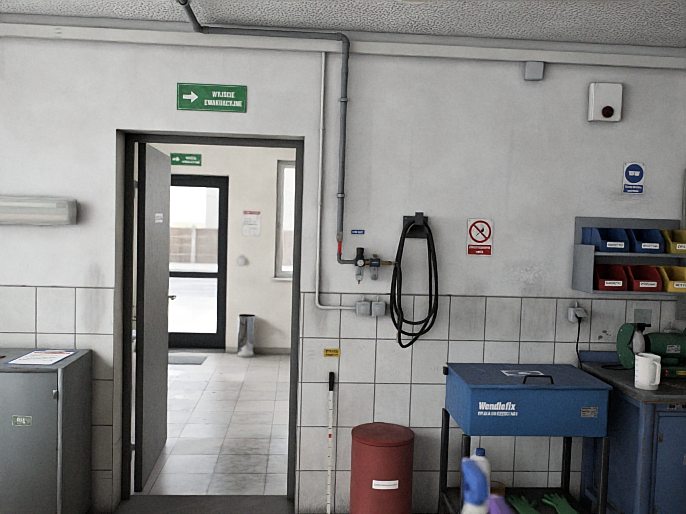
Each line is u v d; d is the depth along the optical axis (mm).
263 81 3464
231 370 6937
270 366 7177
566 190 3616
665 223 3661
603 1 2906
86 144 3420
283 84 3472
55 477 3070
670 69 3609
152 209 3952
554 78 3573
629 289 3462
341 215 3474
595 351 3643
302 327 3558
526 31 3392
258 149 7669
